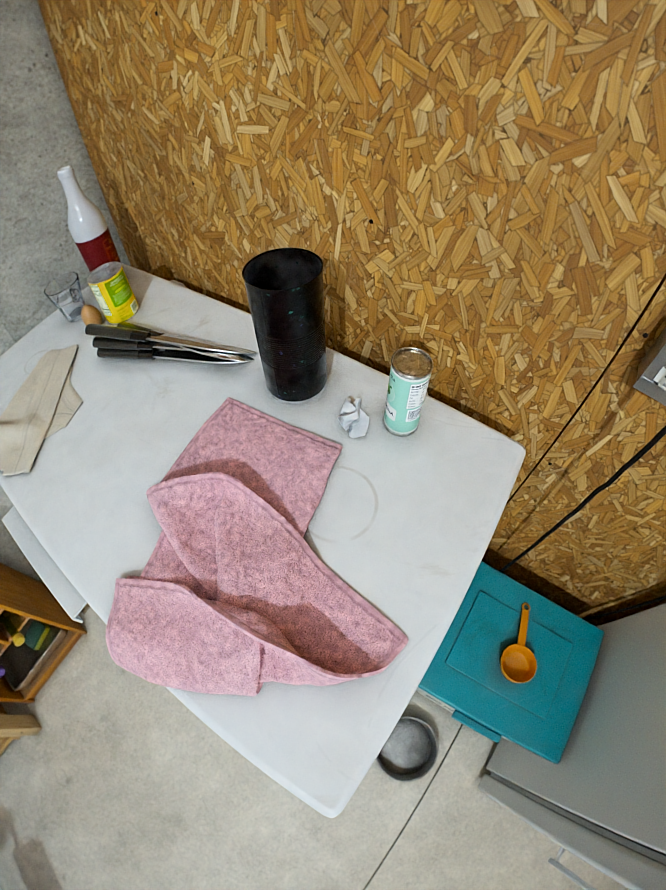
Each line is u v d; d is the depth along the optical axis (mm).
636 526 596
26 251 705
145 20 382
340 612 413
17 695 935
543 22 219
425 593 426
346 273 601
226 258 738
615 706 577
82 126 636
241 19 340
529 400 569
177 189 654
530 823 572
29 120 545
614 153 271
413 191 432
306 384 545
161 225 770
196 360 618
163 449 533
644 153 254
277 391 559
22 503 482
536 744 627
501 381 578
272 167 512
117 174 709
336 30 313
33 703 989
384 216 483
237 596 388
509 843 805
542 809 570
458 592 427
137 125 567
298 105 412
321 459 511
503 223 398
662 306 344
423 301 557
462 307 524
